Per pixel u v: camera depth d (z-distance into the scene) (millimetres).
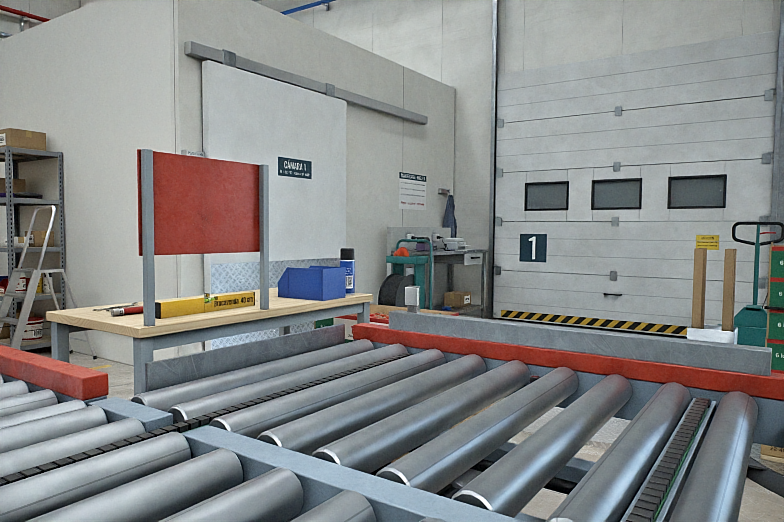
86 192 5021
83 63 4962
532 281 7062
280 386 1449
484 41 7373
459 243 6952
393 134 6518
